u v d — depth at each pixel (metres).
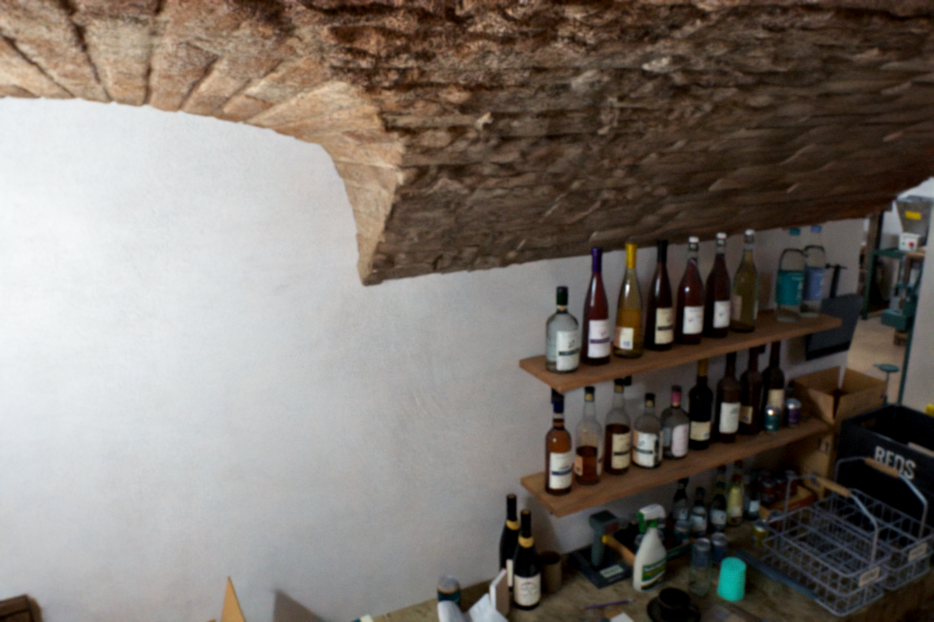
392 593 1.950
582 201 1.583
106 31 0.587
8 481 1.436
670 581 2.056
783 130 1.398
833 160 1.794
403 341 1.772
